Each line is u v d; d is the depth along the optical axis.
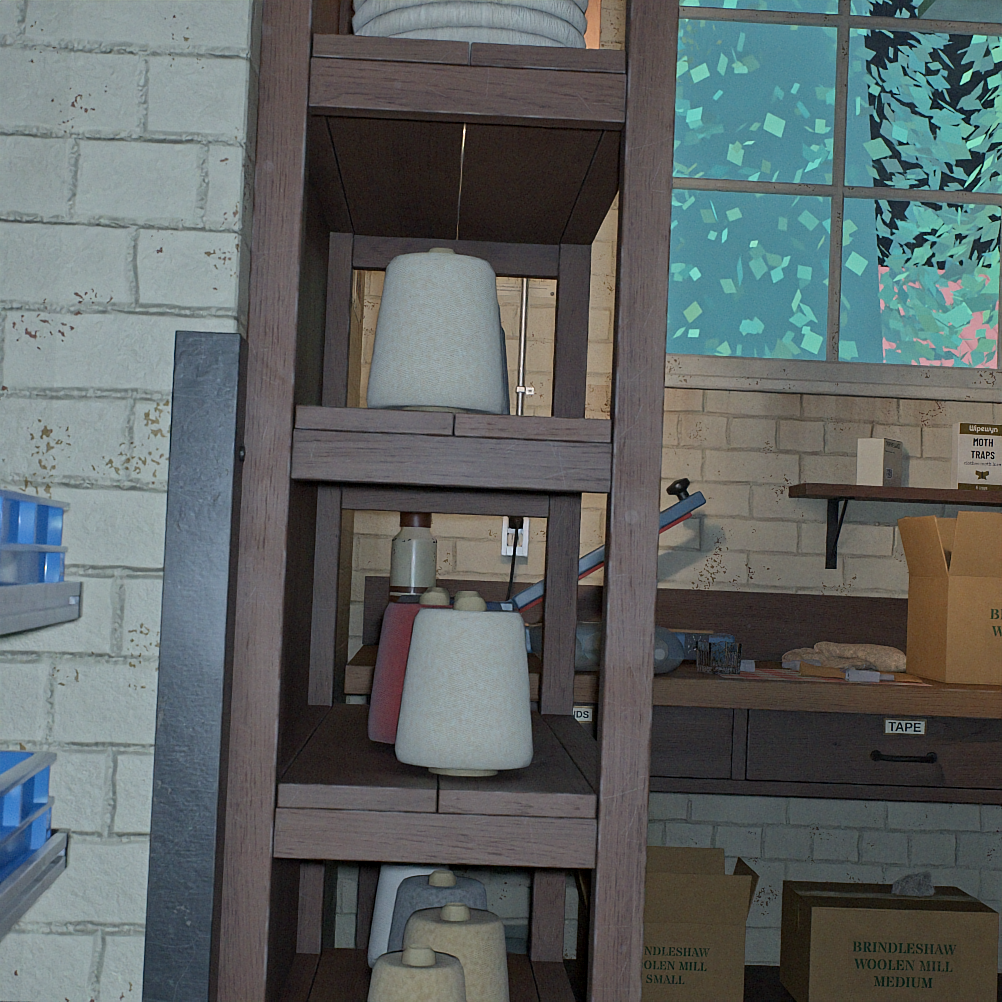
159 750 1.383
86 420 1.397
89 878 1.383
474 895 1.962
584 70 1.513
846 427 3.648
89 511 1.393
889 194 3.898
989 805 3.629
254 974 1.464
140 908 1.384
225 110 1.412
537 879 2.287
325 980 2.128
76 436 1.396
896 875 3.615
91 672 1.389
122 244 1.402
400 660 1.752
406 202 2.096
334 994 2.062
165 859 1.379
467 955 1.752
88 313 1.400
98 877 1.384
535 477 1.498
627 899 1.479
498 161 1.864
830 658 3.459
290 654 1.963
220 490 1.393
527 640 3.357
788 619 3.605
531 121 1.524
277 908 1.936
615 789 1.482
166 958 1.376
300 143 1.493
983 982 3.133
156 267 1.403
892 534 3.643
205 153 1.409
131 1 1.410
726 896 3.117
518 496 2.311
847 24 3.908
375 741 1.852
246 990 1.463
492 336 1.591
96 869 1.384
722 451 3.635
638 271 1.501
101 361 1.399
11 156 1.402
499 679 1.566
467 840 1.483
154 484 1.399
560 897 2.287
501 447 1.498
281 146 1.492
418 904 1.947
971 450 3.565
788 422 3.643
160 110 1.409
